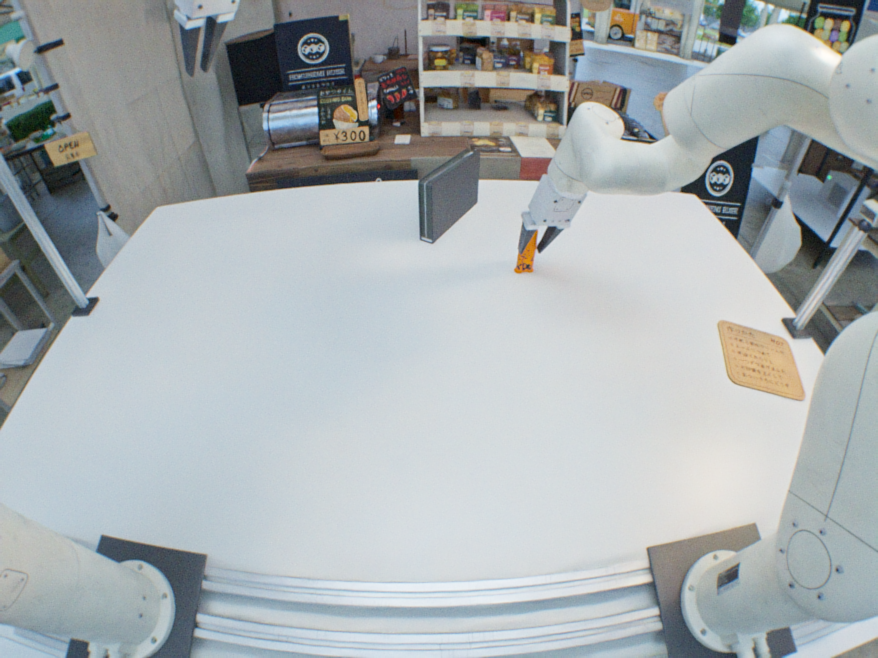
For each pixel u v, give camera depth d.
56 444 0.553
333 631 0.382
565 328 0.734
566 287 0.811
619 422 0.597
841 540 0.153
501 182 1.126
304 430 0.597
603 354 0.690
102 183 1.361
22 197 0.575
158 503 0.502
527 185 1.117
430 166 1.427
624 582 0.409
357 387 0.651
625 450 0.563
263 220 1.013
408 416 0.614
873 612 0.134
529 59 1.493
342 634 0.380
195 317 0.768
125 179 1.590
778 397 0.609
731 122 0.293
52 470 0.518
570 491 0.526
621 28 11.566
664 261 0.880
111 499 0.497
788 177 1.369
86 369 0.673
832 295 1.695
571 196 0.612
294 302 0.789
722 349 0.692
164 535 0.470
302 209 1.041
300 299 0.795
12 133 3.869
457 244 0.911
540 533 0.488
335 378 0.663
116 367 0.677
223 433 0.589
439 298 0.790
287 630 0.379
